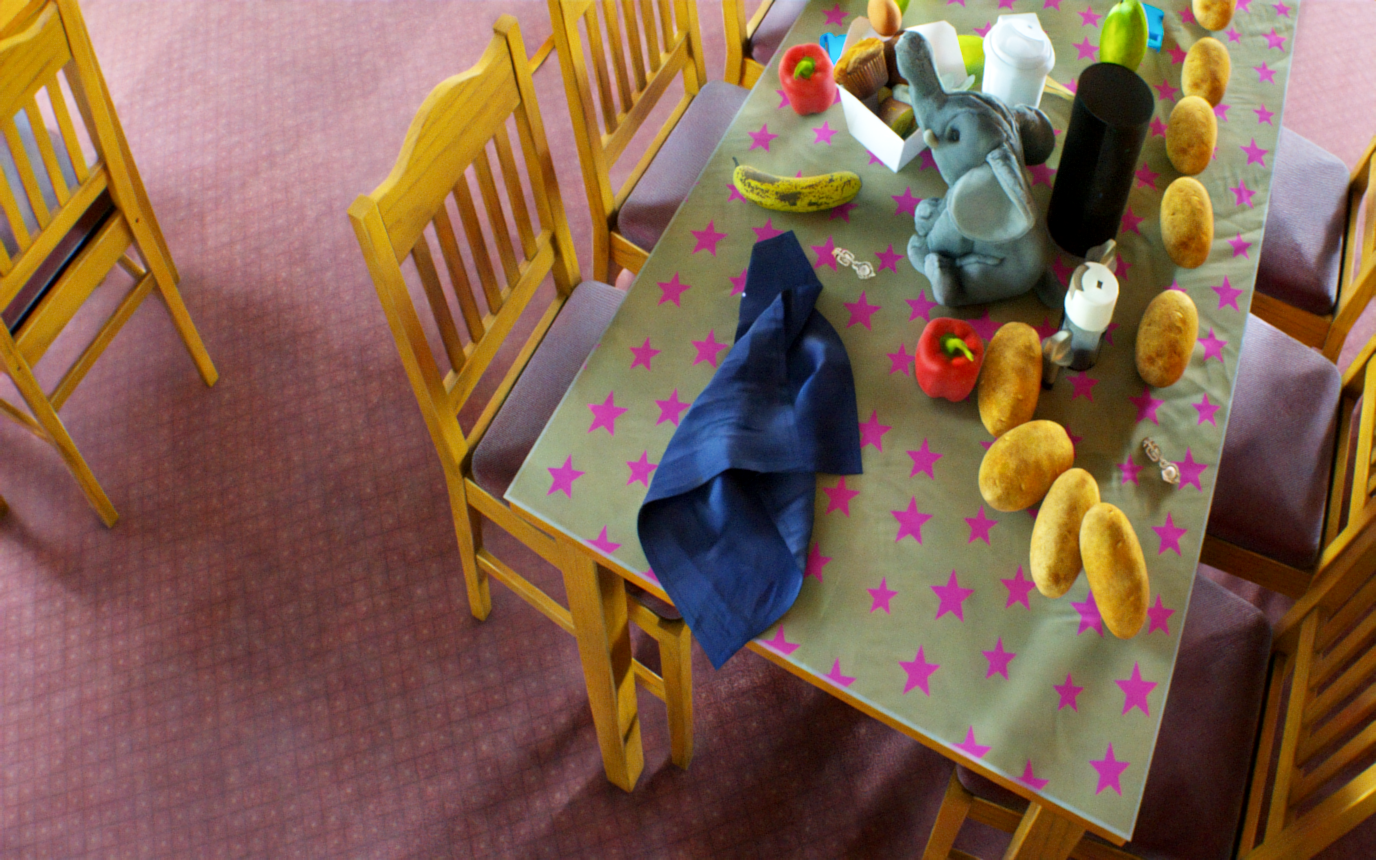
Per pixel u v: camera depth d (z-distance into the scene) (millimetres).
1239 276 1489
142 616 1974
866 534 1268
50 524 2062
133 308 2018
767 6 2271
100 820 1761
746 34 2176
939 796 1868
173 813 1783
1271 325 1838
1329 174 2028
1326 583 1444
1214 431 1353
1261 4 1819
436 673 1954
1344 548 1549
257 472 2153
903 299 1447
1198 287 1476
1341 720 1260
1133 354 1412
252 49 2821
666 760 1890
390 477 2161
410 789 1840
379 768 1856
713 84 2090
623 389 1361
